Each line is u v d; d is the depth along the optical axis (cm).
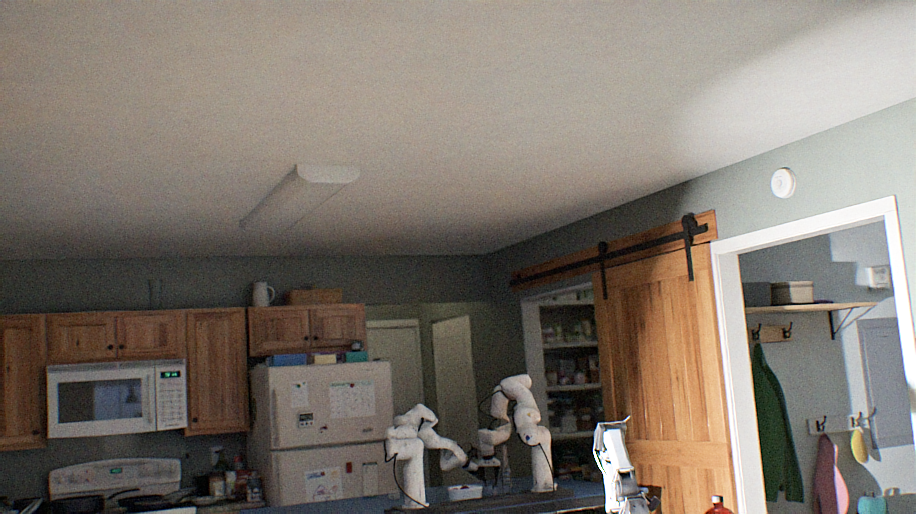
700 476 471.2
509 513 450.1
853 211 384.4
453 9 243.5
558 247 605.4
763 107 357.5
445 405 776.8
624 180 473.4
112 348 555.1
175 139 342.7
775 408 499.2
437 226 567.6
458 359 751.8
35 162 359.4
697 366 472.6
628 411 528.3
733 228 453.1
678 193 491.7
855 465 531.3
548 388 660.7
